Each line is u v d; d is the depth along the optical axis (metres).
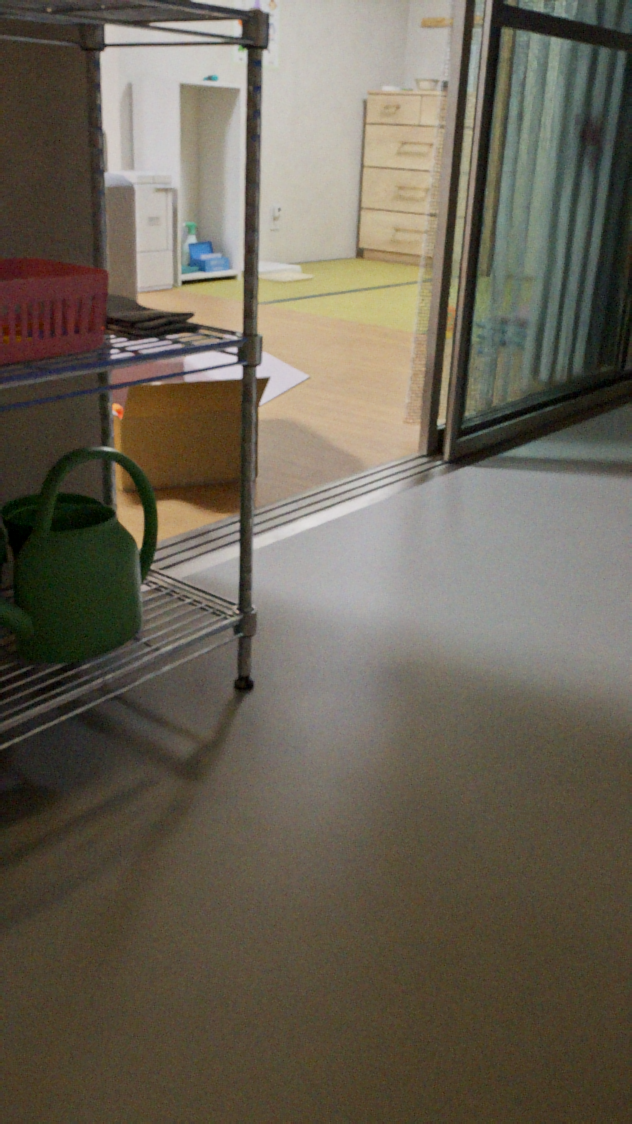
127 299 1.269
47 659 1.198
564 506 2.160
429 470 2.329
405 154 5.771
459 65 2.093
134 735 1.285
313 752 1.268
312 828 1.130
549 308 2.571
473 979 0.937
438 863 1.085
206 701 1.368
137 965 0.935
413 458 2.397
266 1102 0.809
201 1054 0.848
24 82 1.259
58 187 1.338
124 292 3.088
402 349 3.643
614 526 2.061
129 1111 0.796
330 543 1.909
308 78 5.498
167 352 1.117
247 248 1.178
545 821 1.160
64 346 1.069
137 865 1.061
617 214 2.719
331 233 6.001
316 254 5.951
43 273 1.164
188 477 2.163
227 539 1.888
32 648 1.196
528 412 2.641
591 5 2.319
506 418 2.600
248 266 1.185
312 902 1.022
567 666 1.504
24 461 1.419
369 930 0.989
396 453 2.461
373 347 3.653
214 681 1.418
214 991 0.911
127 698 1.366
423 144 5.638
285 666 1.466
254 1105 0.806
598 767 1.264
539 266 2.471
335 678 1.441
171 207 4.560
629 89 2.574
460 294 2.240
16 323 1.177
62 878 1.037
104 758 1.236
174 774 1.212
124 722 1.311
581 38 2.314
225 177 4.958
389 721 1.342
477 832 1.136
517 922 1.008
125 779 1.198
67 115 1.318
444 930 0.994
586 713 1.383
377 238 6.044
